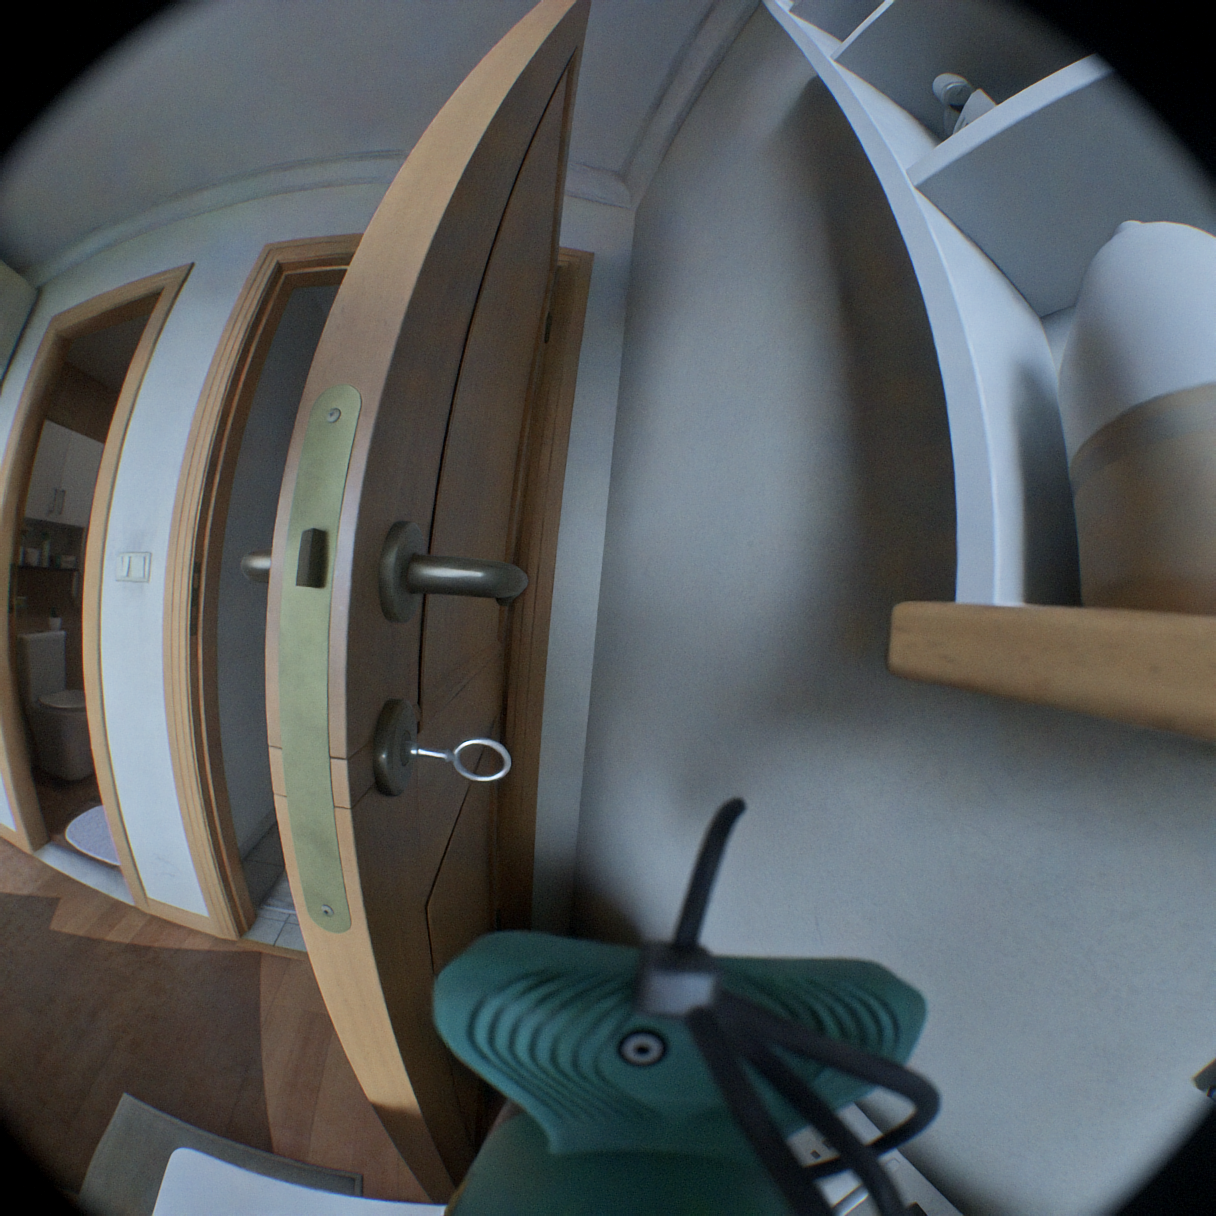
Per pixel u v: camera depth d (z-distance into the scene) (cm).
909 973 18.6
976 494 9.6
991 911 14.8
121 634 72.0
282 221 68.6
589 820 98.7
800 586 36.3
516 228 33.6
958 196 7.2
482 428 41.8
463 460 35.5
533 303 64.8
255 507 134.9
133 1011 38.2
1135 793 8.6
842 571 31.2
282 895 113.1
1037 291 9.5
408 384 17.0
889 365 24.4
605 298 98.4
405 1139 17.3
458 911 46.9
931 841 20.4
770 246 36.5
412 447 19.6
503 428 57.9
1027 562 9.7
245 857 126.2
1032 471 9.8
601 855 87.2
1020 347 9.9
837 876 27.7
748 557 44.8
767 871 36.1
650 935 58.8
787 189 30.8
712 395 53.1
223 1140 22.4
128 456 67.1
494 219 22.3
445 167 13.2
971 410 9.3
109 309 52.0
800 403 35.5
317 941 15.6
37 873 49.6
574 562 103.3
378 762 18.4
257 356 81.4
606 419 102.0
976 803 17.9
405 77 38.5
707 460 54.6
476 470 42.5
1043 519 10.2
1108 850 9.2
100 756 69.0
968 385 9.1
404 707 20.7
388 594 18.2
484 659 60.6
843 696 30.4
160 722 77.5
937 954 17.2
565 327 95.4
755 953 34.8
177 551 75.1
